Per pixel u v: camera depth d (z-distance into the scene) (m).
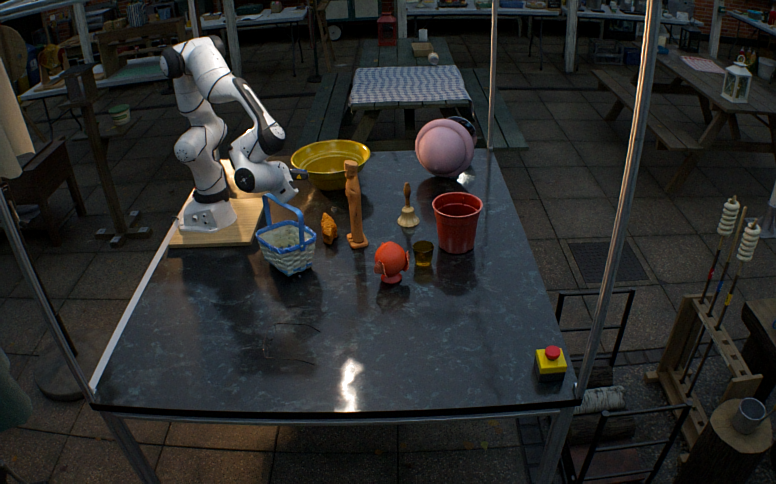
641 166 4.196
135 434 2.202
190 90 1.738
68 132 5.475
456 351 1.480
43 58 4.302
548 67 6.516
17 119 1.861
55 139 5.207
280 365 1.456
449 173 2.285
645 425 2.154
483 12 5.984
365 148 2.296
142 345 1.523
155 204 3.949
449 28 8.325
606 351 2.545
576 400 1.316
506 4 6.051
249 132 1.552
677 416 2.108
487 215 2.061
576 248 3.279
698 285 2.914
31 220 3.566
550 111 5.223
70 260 3.362
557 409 1.358
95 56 8.419
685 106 5.403
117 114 3.279
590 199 3.768
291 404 1.341
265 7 8.117
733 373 1.741
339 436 2.215
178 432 2.223
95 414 2.285
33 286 1.106
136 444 1.489
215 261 1.873
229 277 1.794
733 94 3.355
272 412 1.323
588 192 3.853
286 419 1.353
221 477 2.037
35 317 2.867
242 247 1.941
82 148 5.027
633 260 3.150
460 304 1.643
